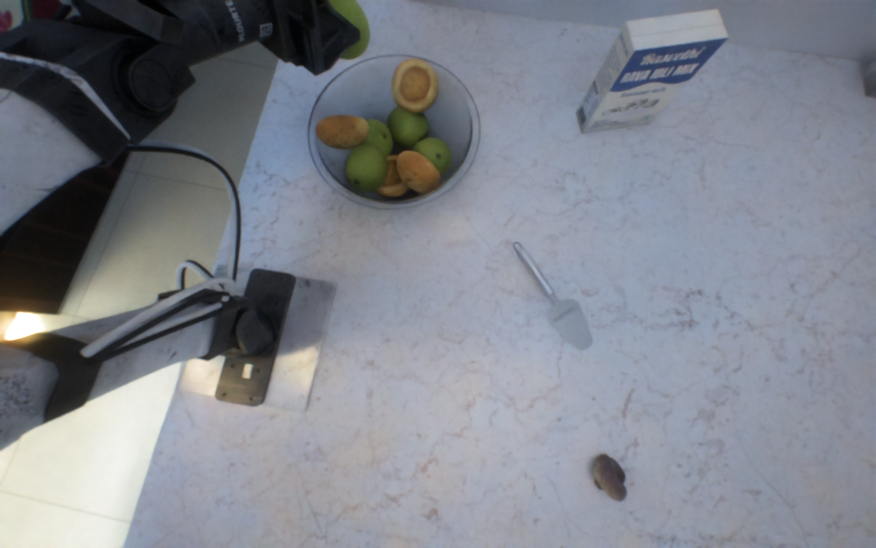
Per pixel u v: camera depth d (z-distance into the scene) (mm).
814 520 491
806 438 514
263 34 334
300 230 586
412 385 531
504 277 568
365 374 534
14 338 250
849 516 492
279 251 578
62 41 224
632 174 608
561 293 562
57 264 1274
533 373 535
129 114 247
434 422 519
